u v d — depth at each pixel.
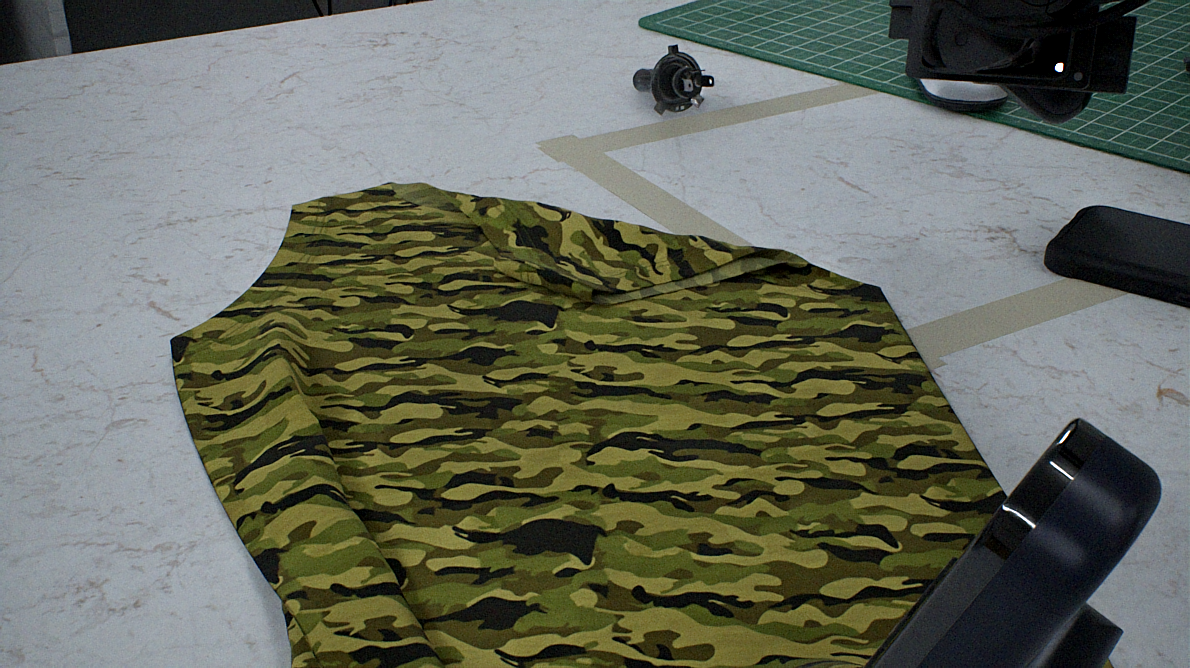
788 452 0.600
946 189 0.860
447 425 0.620
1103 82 0.804
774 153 0.914
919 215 0.826
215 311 0.721
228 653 0.493
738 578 0.525
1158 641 0.497
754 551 0.539
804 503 0.567
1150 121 0.958
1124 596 0.519
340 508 0.544
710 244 0.764
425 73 1.062
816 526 0.553
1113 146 0.917
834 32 1.144
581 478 0.583
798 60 1.079
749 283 0.742
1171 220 0.782
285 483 0.561
